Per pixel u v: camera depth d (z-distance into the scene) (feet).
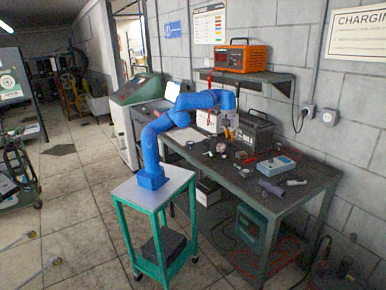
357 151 3.471
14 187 4.528
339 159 3.792
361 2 2.815
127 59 28.430
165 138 5.502
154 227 3.620
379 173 3.254
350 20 2.960
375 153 3.232
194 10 5.972
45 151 12.298
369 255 3.713
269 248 3.316
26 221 7.162
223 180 3.793
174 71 7.998
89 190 8.628
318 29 3.420
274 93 4.640
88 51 18.599
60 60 22.992
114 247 6.124
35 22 19.628
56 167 10.474
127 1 15.680
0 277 5.280
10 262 5.688
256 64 4.303
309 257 4.782
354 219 3.811
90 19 14.948
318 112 3.900
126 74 29.151
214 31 5.580
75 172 9.935
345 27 3.042
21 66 11.167
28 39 22.078
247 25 4.650
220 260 5.545
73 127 15.635
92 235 6.536
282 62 4.227
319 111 3.876
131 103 7.763
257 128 4.274
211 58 6.052
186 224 6.764
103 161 10.700
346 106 3.427
